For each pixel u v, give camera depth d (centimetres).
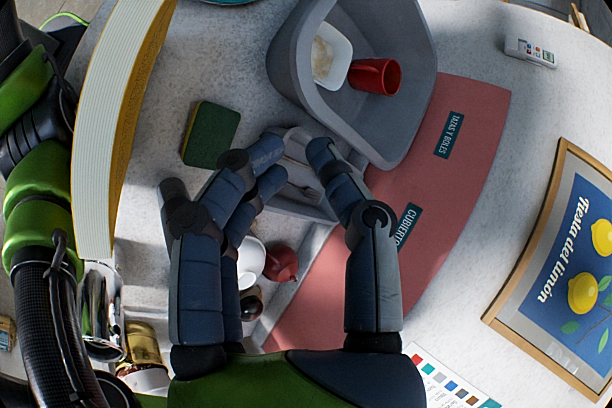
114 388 11.4
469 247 32.5
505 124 29.5
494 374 21.1
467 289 30.9
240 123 31.5
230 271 8.6
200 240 6.7
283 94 31.6
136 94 10.1
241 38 24.2
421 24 26.1
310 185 48.8
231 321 7.3
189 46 20.5
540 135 23.7
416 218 40.2
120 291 20.1
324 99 39.3
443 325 32.1
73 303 6.9
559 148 19.5
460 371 26.3
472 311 29.1
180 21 17.6
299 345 52.5
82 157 5.4
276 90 32.5
